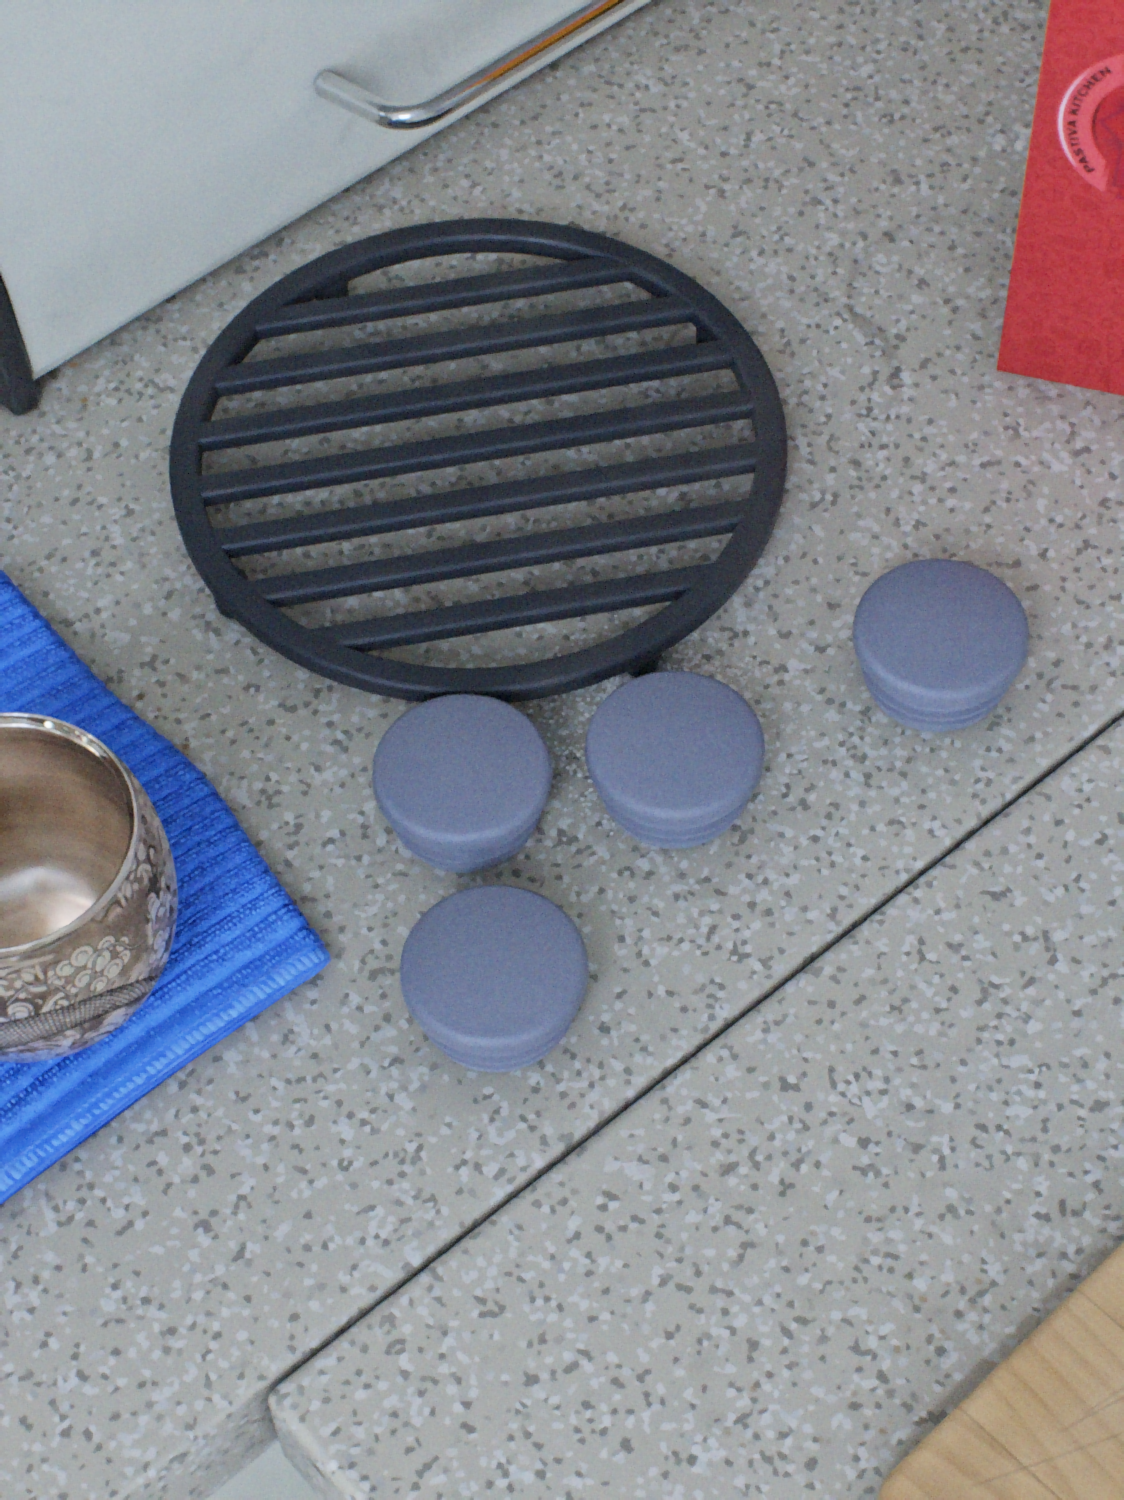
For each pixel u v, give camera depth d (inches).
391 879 30.89
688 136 37.02
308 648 31.75
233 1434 28.03
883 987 30.00
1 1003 27.12
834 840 31.02
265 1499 34.23
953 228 36.00
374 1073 29.59
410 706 32.15
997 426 34.19
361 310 34.57
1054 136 31.45
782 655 32.41
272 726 32.04
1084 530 33.29
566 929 29.35
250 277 35.84
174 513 33.77
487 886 29.68
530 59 34.84
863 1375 27.64
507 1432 27.41
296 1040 29.83
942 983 30.01
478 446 33.32
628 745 30.54
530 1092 29.42
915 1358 27.72
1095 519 33.37
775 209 36.26
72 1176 29.03
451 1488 27.12
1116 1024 29.69
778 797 31.35
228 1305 28.21
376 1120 29.29
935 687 30.92
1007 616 31.39
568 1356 27.82
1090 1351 26.97
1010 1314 27.95
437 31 35.72
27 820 29.65
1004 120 37.04
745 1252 28.38
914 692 30.96
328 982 30.20
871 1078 29.41
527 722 30.80
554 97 37.48
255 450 34.28
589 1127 29.22
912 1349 27.77
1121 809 31.15
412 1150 29.09
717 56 37.83
